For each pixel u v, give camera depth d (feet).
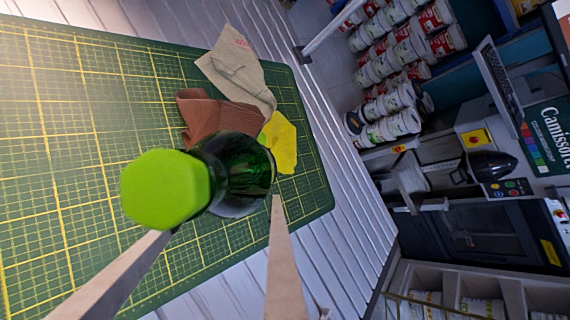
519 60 5.164
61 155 0.888
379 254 2.096
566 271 4.431
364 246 1.985
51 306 0.766
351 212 2.003
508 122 3.167
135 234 0.968
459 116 4.780
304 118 1.938
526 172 3.878
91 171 0.933
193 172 0.212
